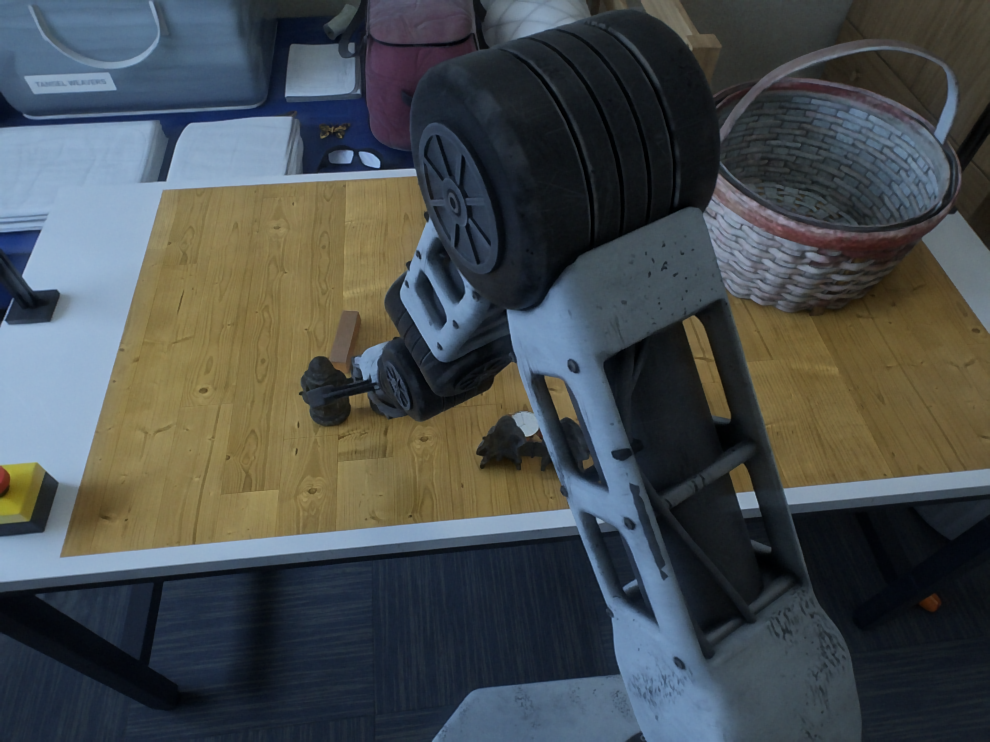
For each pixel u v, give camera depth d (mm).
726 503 300
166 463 867
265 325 1008
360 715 1389
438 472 867
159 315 1016
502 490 853
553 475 867
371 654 1460
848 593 1560
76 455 872
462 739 564
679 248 263
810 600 310
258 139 1549
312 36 1974
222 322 1010
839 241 887
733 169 1199
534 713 577
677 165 252
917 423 926
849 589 1565
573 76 235
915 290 1077
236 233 1126
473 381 488
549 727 571
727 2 2208
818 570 1591
